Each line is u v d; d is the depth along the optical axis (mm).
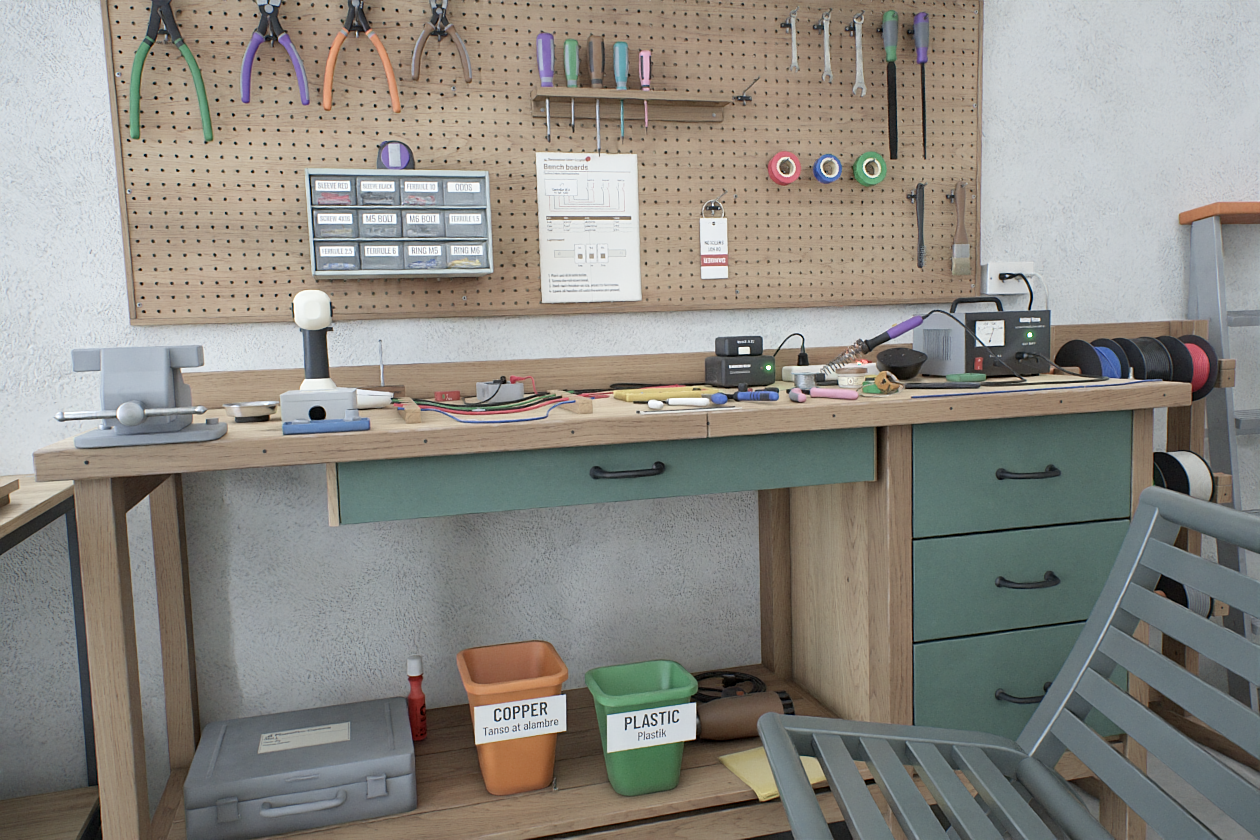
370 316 1876
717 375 1952
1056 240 2318
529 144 1934
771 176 2047
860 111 2124
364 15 1801
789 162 2053
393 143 1775
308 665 1930
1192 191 2412
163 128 1753
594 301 1993
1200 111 2396
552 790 1615
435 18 1835
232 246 1802
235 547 1872
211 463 1286
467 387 1946
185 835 1526
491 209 1925
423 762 1746
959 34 2173
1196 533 2293
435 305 1912
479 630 2018
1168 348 2173
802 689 2076
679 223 2034
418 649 1987
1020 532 1707
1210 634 1172
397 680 1981
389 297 1886
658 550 2112
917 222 2152
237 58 1776
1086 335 2244
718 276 2063
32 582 1783
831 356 2162
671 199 2025
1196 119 2395
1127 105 2338
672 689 1572
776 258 2101
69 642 1808
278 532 1891
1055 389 1674
